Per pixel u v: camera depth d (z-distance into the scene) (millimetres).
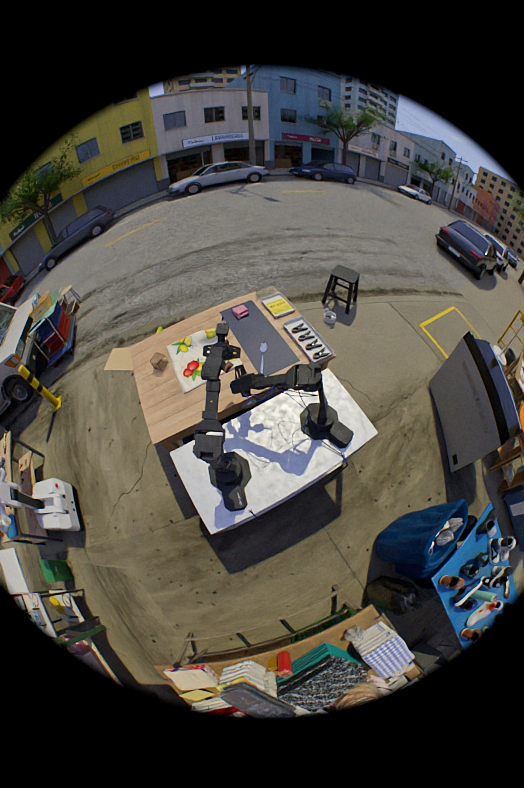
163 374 1457
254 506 1071
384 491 1737
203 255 3498
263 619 1203
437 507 1086
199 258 3453
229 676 411
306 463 1167
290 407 1316
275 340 1550
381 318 2681
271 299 1747
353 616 717
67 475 1779
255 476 1144
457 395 1663
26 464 1527
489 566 599
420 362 2359
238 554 1545
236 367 1148
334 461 1165
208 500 1085
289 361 1469
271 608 1269
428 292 3071
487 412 1214
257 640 1057
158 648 864
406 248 3925
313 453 1191
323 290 2917
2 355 1474
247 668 469
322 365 1566
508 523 1171
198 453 752
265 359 1480
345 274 2407
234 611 1249
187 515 1701
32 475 1476
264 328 1603
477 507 1451
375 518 1629
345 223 4339
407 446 1912
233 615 1224
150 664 685
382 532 1464
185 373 1445
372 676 352
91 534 1495
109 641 747
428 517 1079
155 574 1391
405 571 1151
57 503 1289
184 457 1192
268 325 1615
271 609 1263
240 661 555
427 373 2286
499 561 579
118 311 2938
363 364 2348
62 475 1770
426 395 2154
